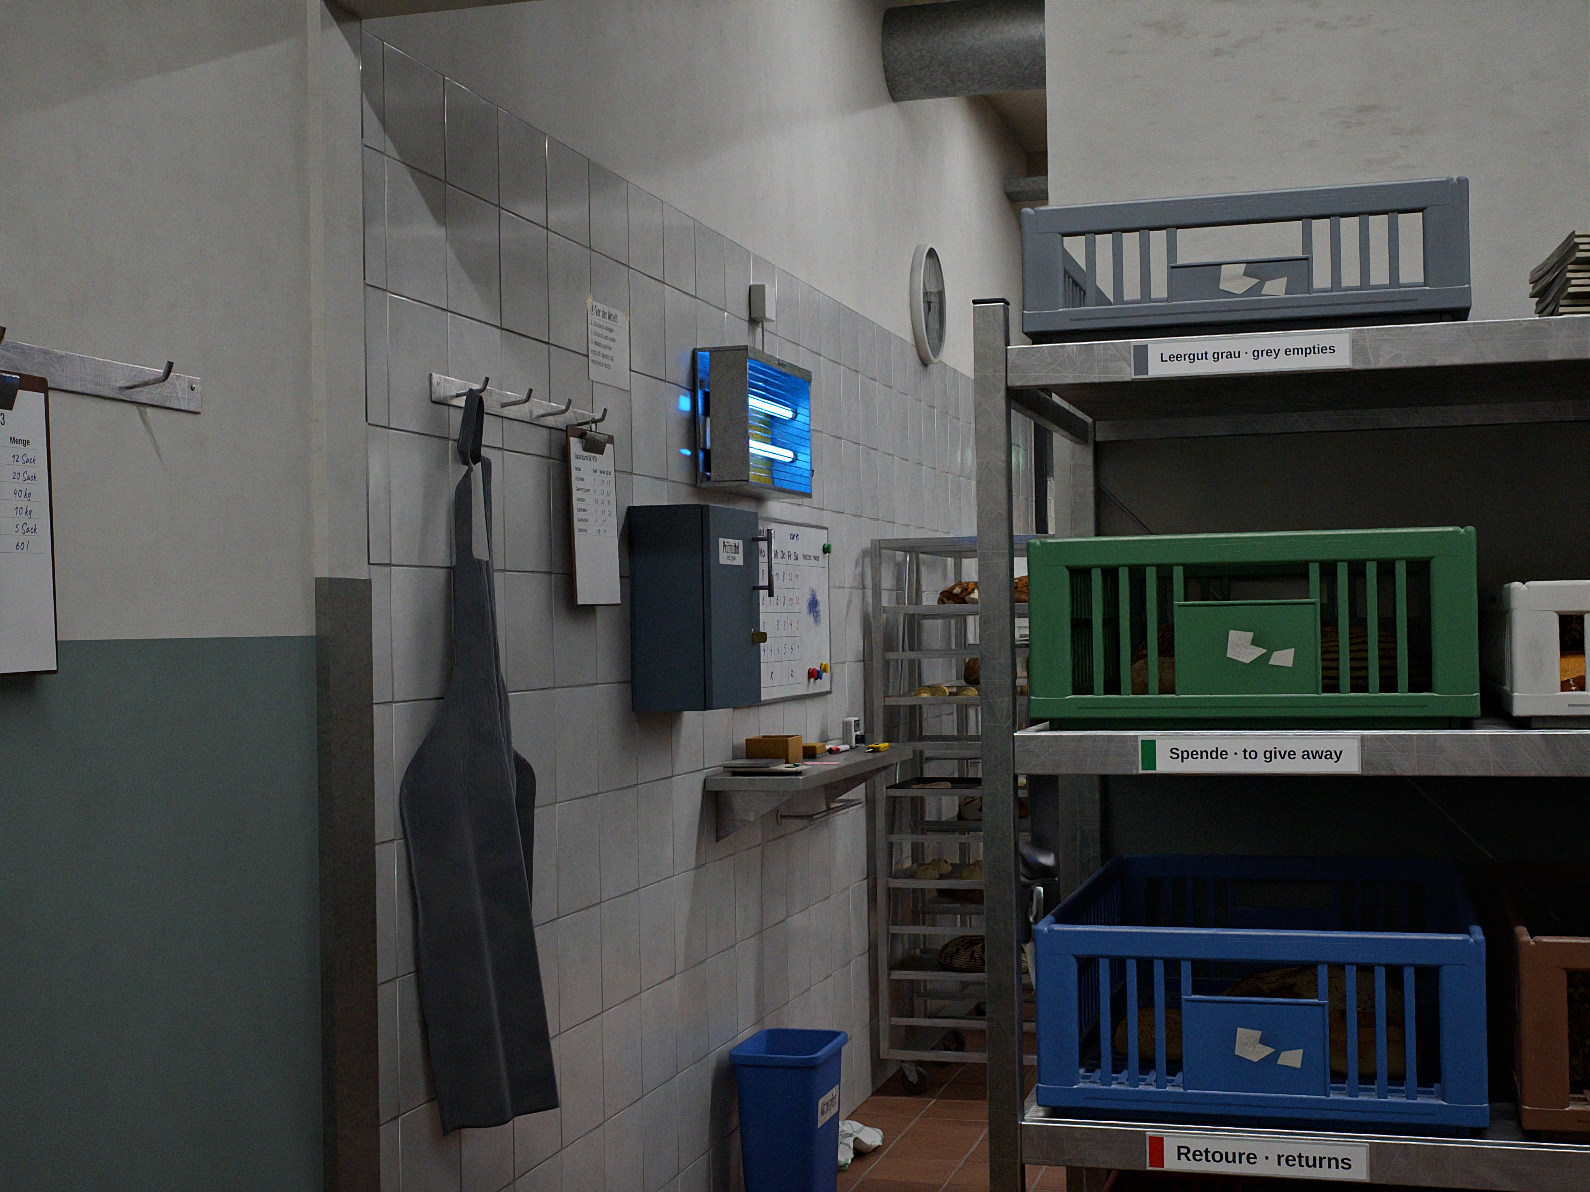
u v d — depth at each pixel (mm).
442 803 3069
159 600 2438
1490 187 2378
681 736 4235
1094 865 2463
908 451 6330
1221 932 1848
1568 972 1946
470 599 3156
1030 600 1899
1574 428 2350
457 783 3093
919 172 6564
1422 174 2399
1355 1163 1800
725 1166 4455
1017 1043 1884
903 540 5685
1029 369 1889
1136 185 2491
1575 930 2346
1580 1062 1909
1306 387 2149
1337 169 2425
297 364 2760
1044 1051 1891
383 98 3021
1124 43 2496
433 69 3180
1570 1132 1780
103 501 2335
